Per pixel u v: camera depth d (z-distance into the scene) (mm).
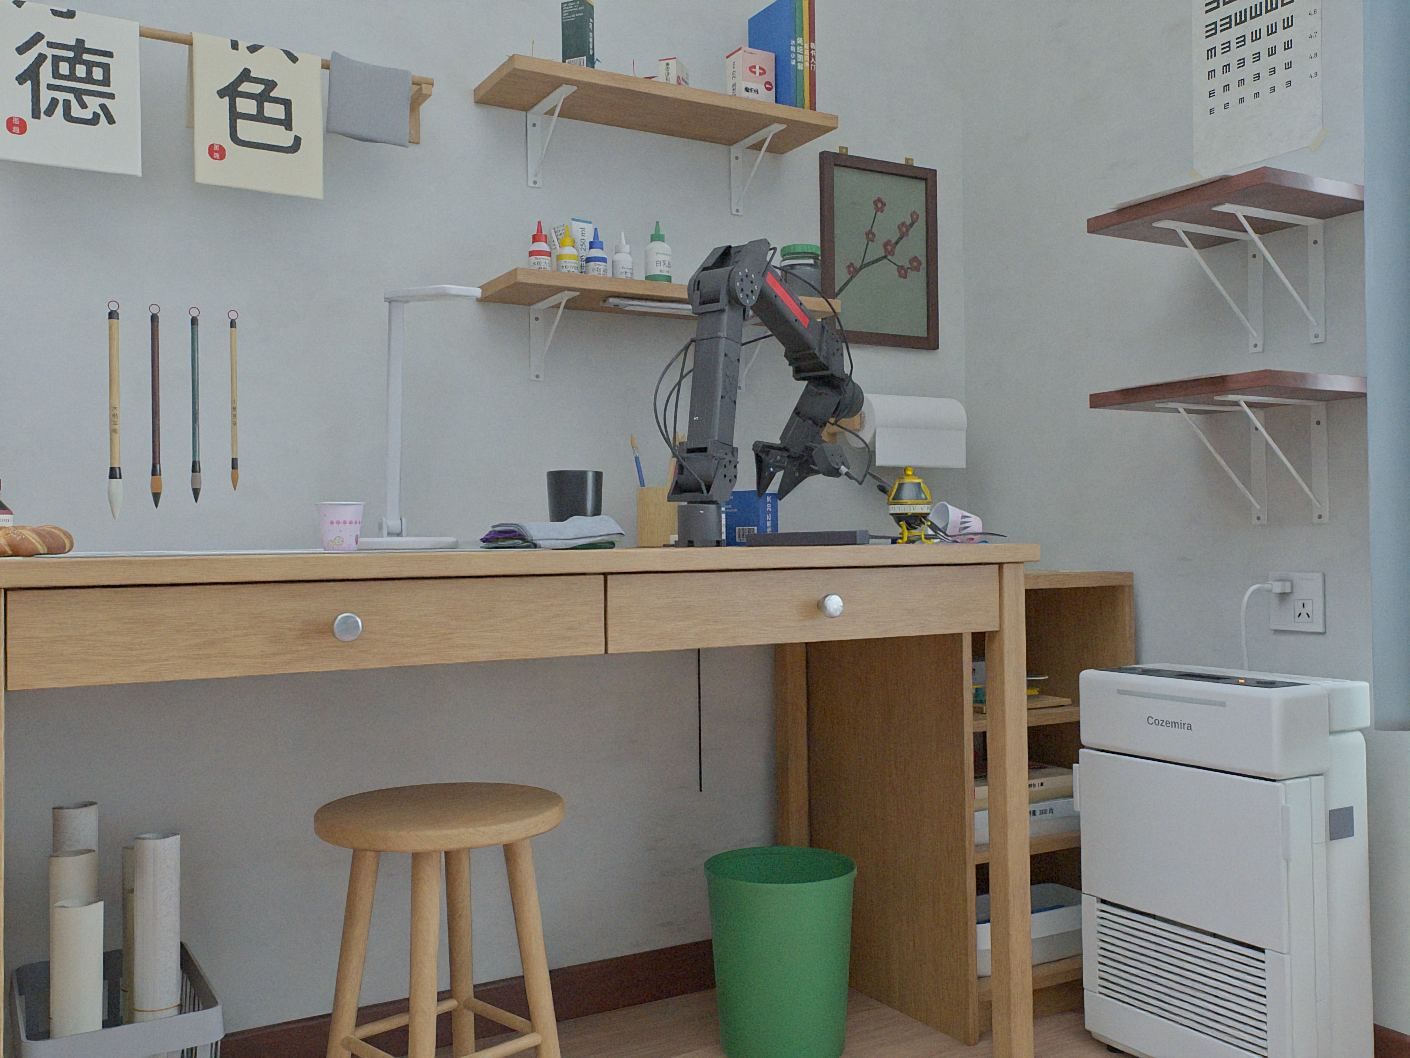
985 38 2471
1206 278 2039
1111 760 1879
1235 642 1995
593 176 2128
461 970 1688
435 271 1990
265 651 1275
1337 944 1693
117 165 1684
